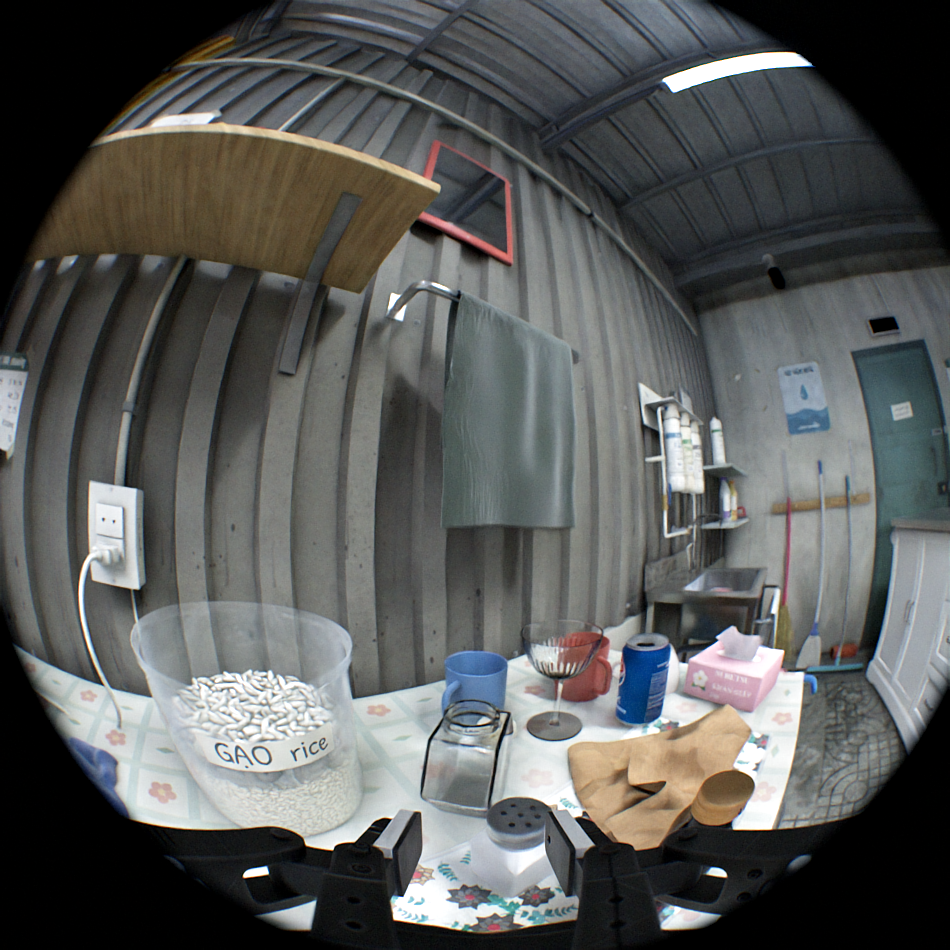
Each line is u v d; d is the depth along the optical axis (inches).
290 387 15.82
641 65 19.86
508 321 21.39
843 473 49.75
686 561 48.62
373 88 19.04
